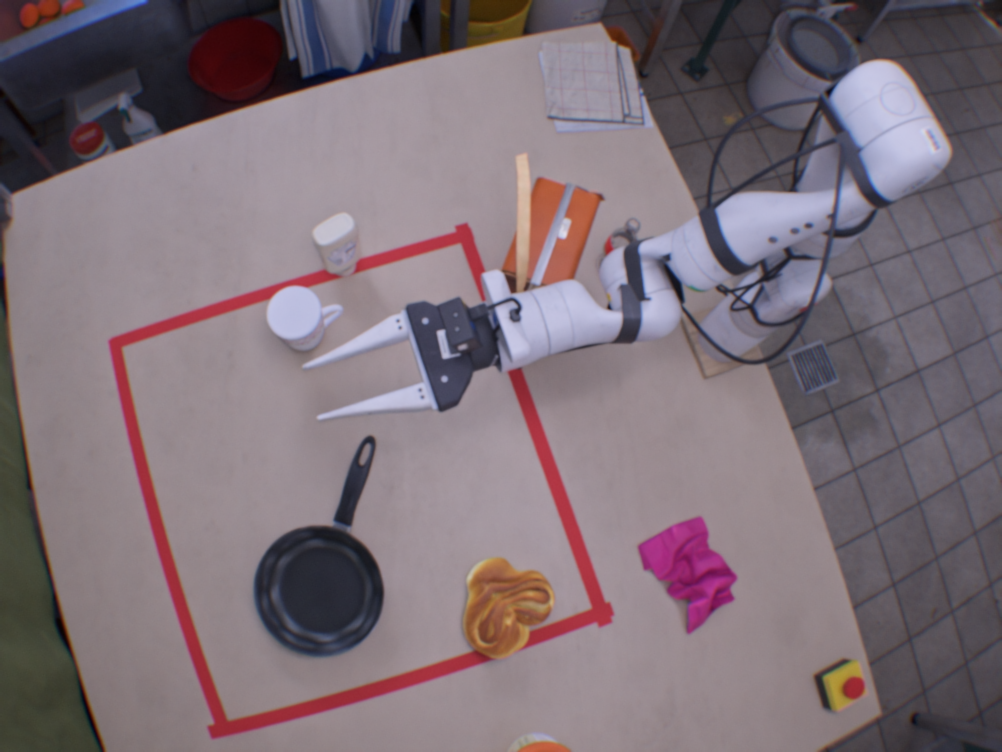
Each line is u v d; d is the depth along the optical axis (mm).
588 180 1314
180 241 1239
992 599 1986
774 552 1153
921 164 505
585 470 1174
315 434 1165
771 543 1157
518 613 1065
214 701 1040
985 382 2190
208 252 1236
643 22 2480
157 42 1536
